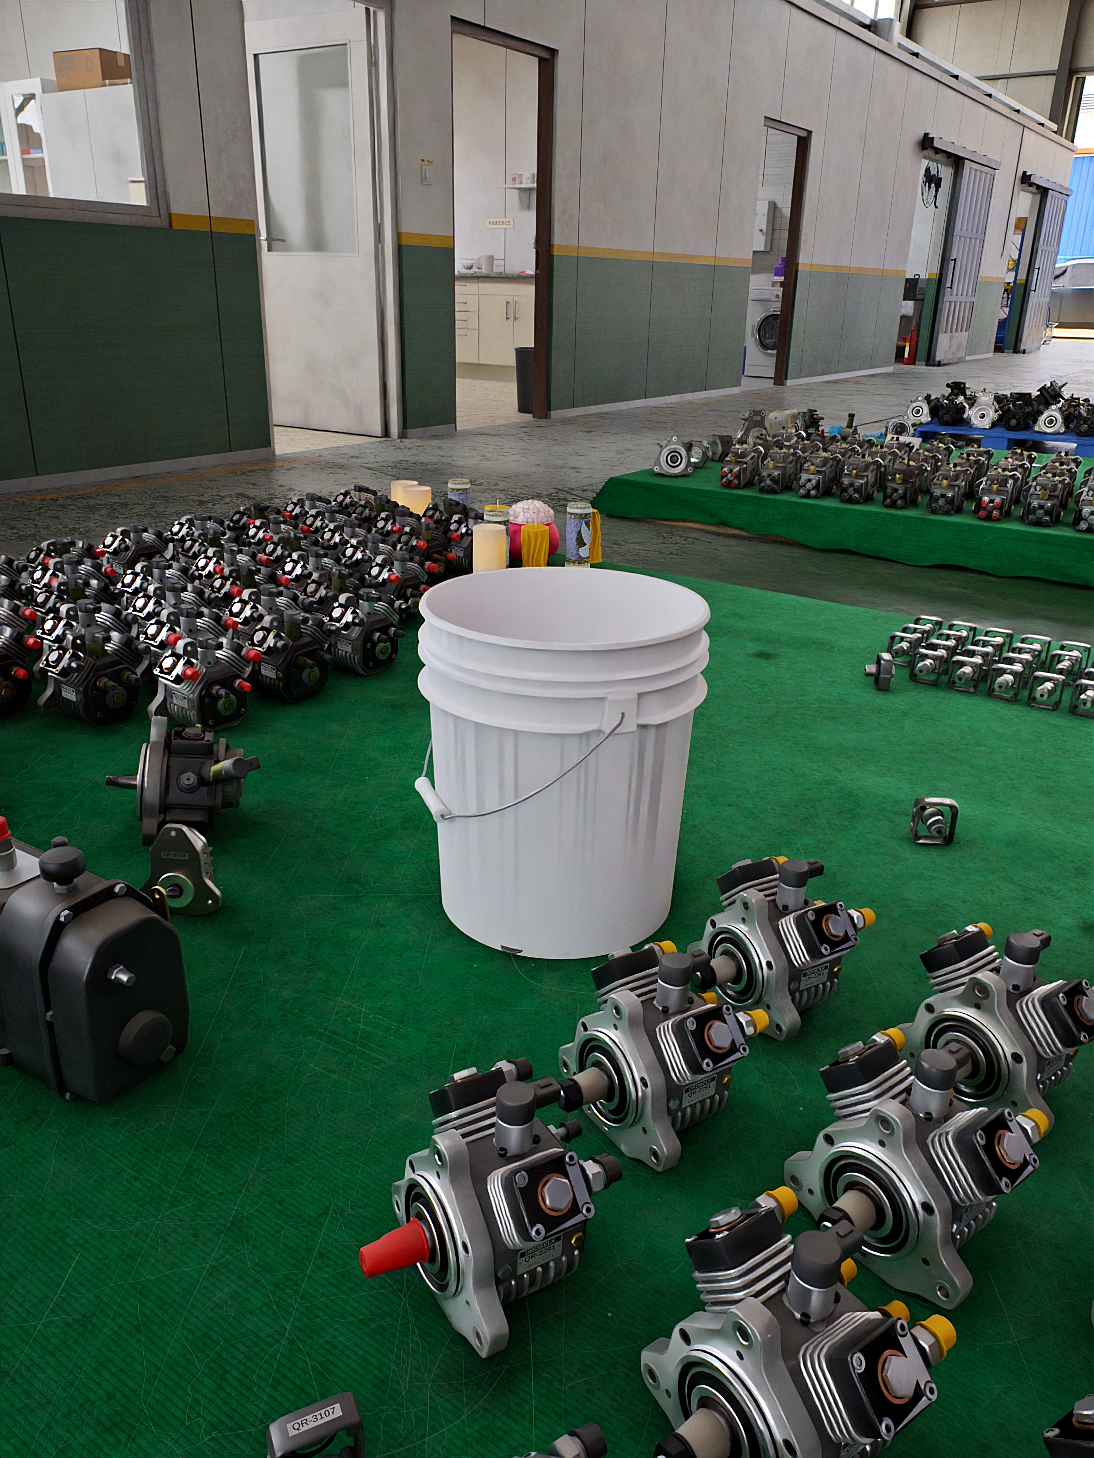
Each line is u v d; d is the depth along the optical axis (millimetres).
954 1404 705
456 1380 710
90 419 4550
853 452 4080
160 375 4772
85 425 4537
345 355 6106
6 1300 761
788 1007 1008
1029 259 16407
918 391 9931
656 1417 691
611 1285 780
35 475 4410
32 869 974
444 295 6133
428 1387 705
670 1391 673
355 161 5687
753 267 11430
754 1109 951
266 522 2585
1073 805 1537
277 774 1573
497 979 1120
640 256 7687
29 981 906
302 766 1600
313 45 5612
